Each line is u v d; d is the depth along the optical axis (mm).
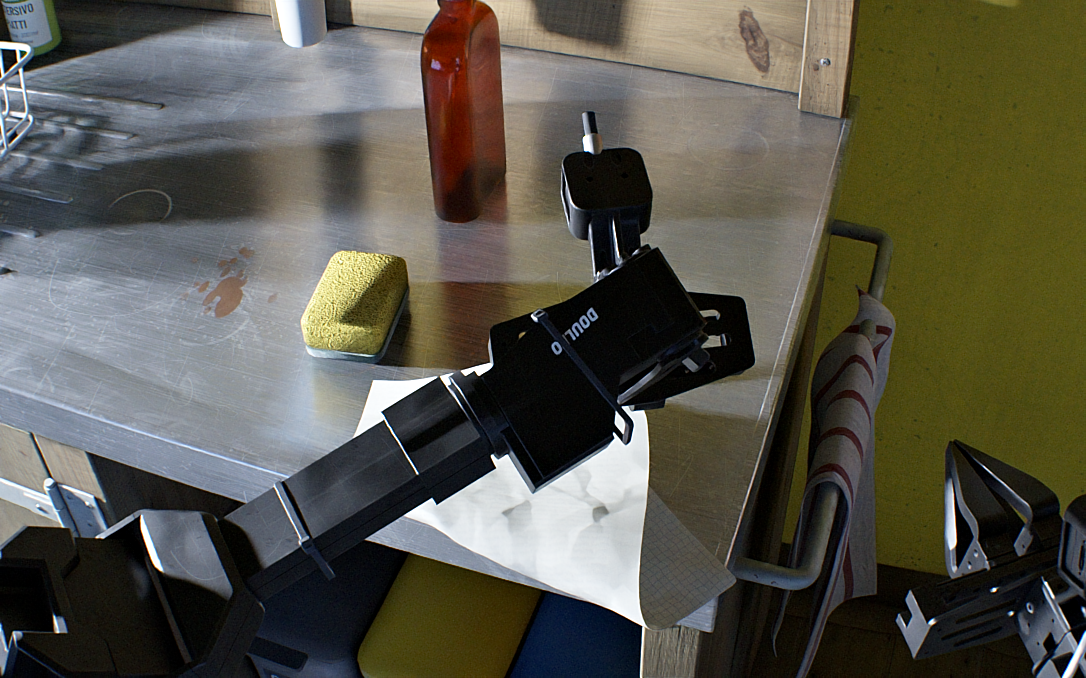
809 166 1103
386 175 1106
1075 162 1224
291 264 1017
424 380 901
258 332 957
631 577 737
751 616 1386
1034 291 1349
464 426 574
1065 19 1125
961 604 626
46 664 490
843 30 1094
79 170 1135
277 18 1301
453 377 584
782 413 1135
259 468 855
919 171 1303
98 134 1180
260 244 1038
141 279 1009
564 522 771
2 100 1246
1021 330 1390
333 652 1228
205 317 972
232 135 1165
